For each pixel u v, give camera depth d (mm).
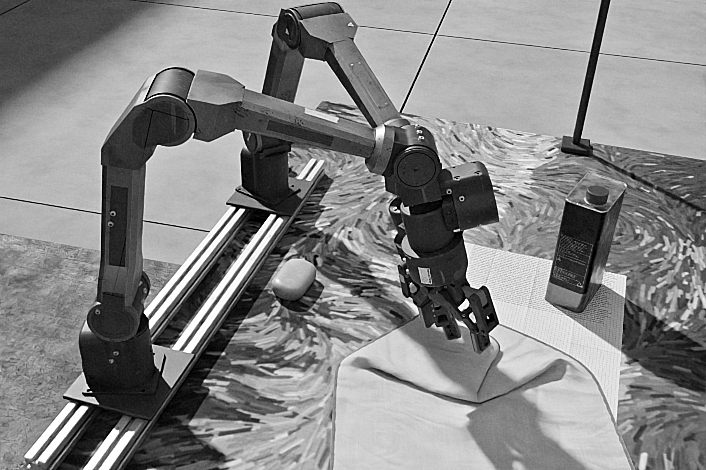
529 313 1268
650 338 1228
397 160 872
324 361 1158
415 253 948
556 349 1196
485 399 1090
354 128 878
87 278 2580
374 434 1043
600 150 1758
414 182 888
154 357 1093
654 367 1173
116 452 966
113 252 931
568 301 1270
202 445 1019
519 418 1060
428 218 914
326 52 1129
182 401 1082
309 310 1255
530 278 1347
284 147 1427
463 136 1791
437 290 997
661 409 1102
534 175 1651
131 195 890
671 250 1435
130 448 995
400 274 1044
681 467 1017
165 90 821
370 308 1264
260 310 1250
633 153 1751
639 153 1752
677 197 1596
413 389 1115
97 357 1019
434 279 951
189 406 1074
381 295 1293
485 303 953
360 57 1118
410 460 1009
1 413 2082
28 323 2384
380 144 867
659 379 1152
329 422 1059
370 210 1512
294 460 1004
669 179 1657
